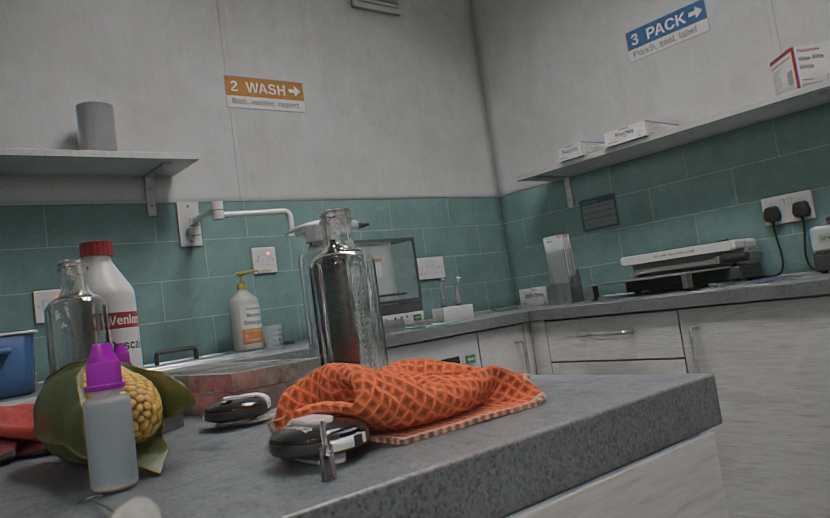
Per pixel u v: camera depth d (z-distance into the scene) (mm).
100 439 329
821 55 1896
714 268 2078
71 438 378
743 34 2198
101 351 338
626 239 2561
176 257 2125
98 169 1950
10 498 352
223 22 2353
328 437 319
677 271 2263
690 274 1976
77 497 332
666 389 406
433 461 304
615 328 1931
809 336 1540
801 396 1560
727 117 2042
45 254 1904
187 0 2286
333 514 261
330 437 337
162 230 2112
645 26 2459
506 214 3018
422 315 2382
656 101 2444
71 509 309
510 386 420
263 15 2456
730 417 1690
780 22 2110
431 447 333
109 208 2026
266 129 2393
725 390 1696
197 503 287
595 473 356
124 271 2025
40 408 414
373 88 2712
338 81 2613
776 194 2140
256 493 290
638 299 1848
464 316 2213
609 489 354
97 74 2071
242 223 2277
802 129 2072
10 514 316
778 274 2126
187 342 2106
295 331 2335
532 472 328
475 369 443
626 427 377
